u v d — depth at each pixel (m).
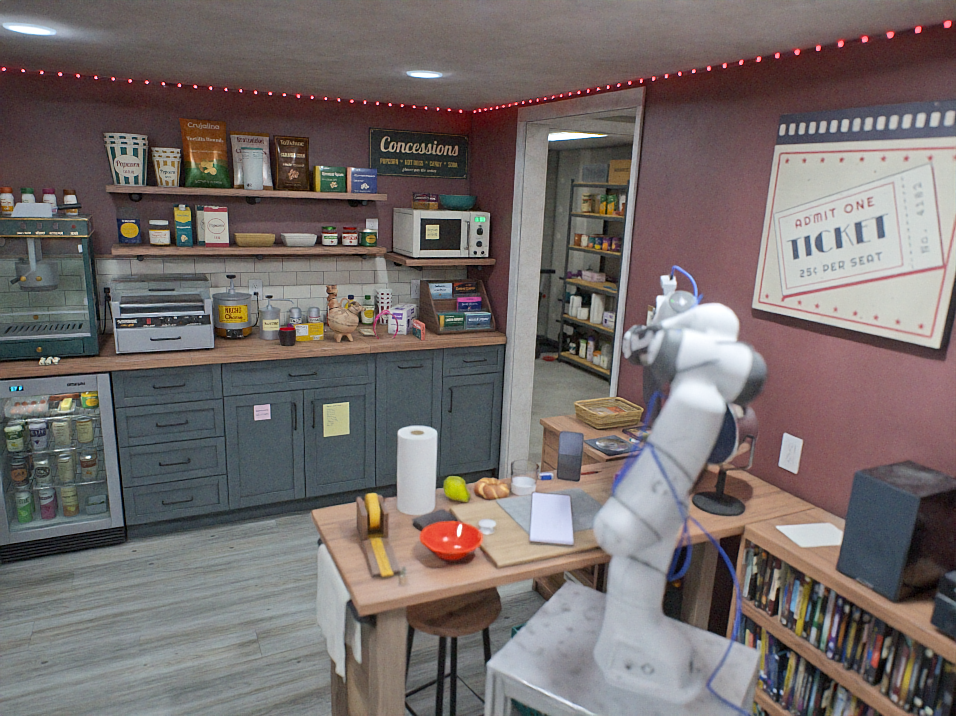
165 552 3.189
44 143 3.200
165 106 3.374
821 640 1.800
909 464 1.733
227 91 3.475
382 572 1.630
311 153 3.723
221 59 2.619
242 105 3.520
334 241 3.734
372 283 4.040
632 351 1.647
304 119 3.666
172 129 3.411
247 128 3.557
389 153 3.899
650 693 1.344
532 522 1.864
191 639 2.598
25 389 2.891
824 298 1.990
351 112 3.761
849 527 1.698
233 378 3.256
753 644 2.013
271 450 3.423
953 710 1.528
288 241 3.603
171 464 3.187
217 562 3.124
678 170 2.544
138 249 3.260
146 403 3.109
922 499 1.547
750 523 1.984
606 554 1.784
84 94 3.220
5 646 2.519
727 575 2.468
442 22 1.884
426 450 1.908
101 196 3.350
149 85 3.323
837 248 1.941
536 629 1.531
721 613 2.509
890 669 1.627
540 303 7.945
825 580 1.738
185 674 2.414
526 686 1.366
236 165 3.518
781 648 1.921
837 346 2.005
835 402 2.025
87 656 2.484
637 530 1.261
